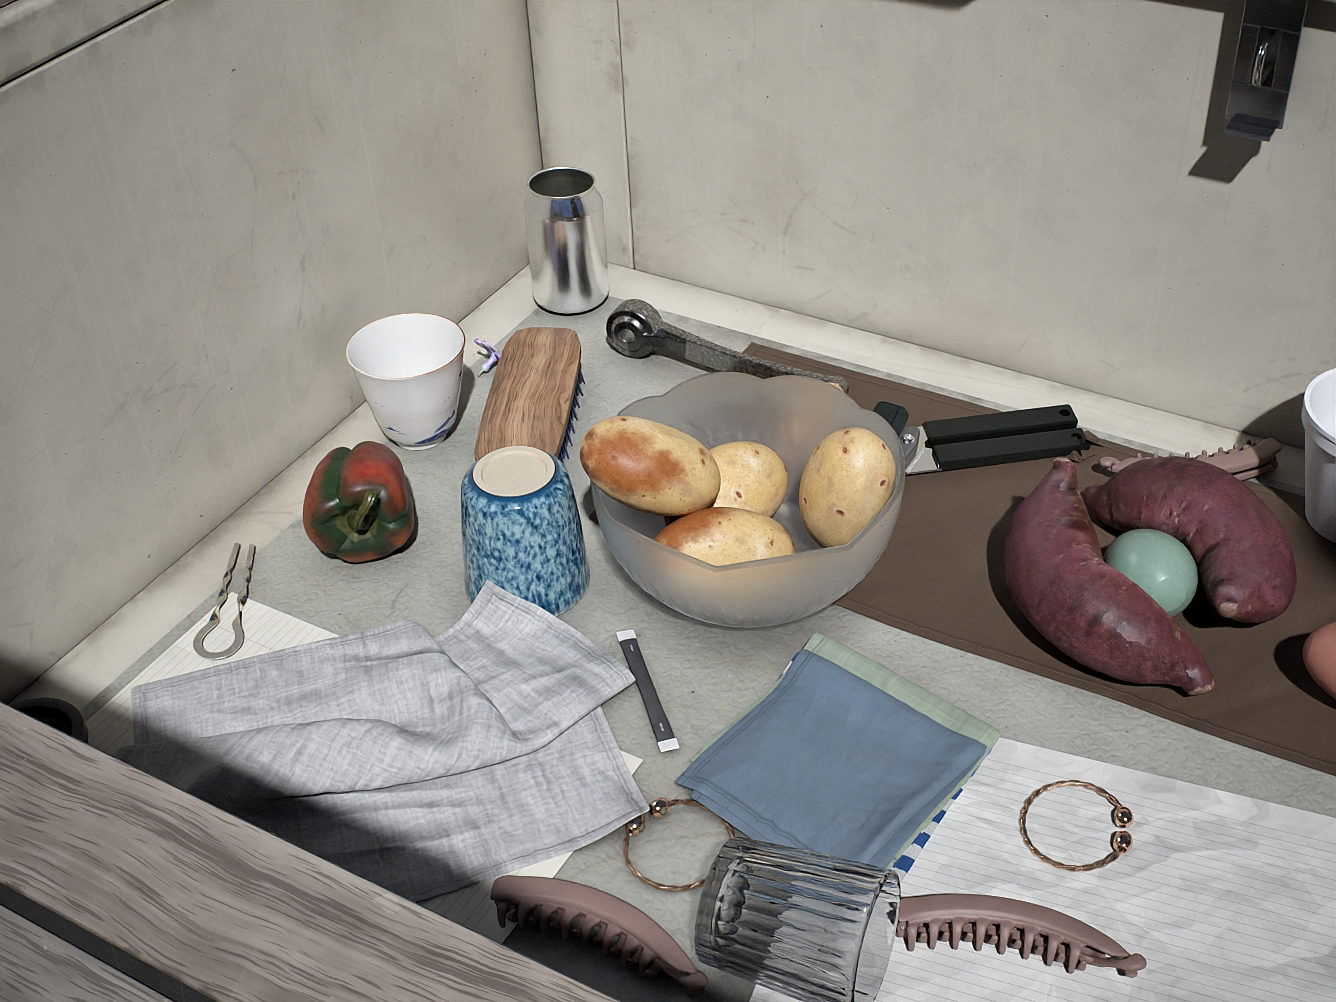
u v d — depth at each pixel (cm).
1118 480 114.4
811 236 136.8
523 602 111.8
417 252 135.1
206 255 113.8
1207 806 98.1
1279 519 118.0
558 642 110.4
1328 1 103.7
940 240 130.7
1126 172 119.3
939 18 119.9
